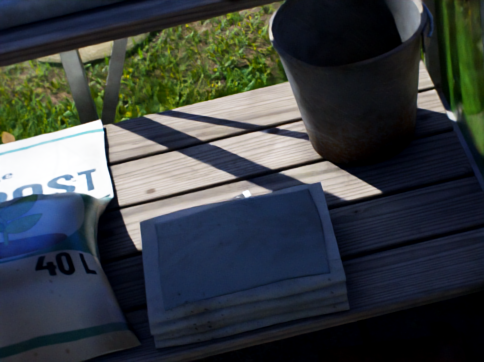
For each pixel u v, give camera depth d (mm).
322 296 1706
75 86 2143
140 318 1789
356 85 1825
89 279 1736
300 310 1731
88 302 1733
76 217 1804
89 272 1739
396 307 1738
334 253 1735
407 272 1770
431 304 2104
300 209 1807
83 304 1732
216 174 1988
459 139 2167
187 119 2101
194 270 1752
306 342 2087
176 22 1381
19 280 1723
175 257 1777
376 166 1941
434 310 2093
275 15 1920
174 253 1783
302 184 1938
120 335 1738
